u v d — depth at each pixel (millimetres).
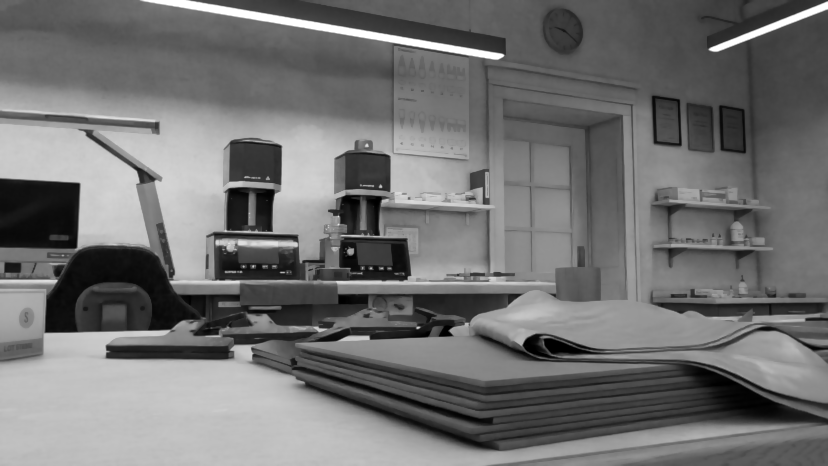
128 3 3320
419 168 3923
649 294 4585
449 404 283
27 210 2891
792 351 352
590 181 4857
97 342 781
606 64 4581
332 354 393
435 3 4054
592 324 510
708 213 4878
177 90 3386
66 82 3177
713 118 4950
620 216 4561
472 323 514
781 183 4899
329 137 3706
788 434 295
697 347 372
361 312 1060
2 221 2842
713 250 4871
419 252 3875
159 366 543
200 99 3430
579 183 4857
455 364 322
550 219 4749
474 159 4085
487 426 266
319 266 3422
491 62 4124
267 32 3604
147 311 2150
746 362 335
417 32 3159
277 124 3588
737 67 5125
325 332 561
